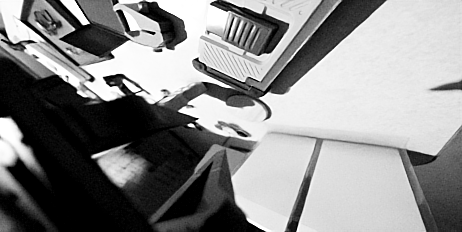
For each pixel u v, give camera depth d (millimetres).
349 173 215
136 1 244
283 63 187
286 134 340
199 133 2735
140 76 448
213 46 214
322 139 311
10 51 921
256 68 213
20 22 517
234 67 228
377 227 151
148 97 554
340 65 186
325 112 253
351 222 160
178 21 239
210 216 66
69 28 396
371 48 160
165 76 386
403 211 160
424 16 127
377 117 219
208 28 189
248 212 192
